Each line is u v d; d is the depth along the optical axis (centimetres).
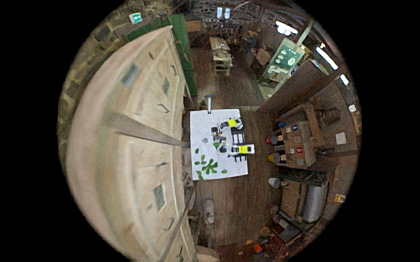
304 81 83.2
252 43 230.2
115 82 14.7
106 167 12.3
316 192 49.4
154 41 29.7
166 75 58.3
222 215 147.8
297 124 118.6
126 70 17.9
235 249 94.5
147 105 38.4
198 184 174.1
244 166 104.3
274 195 157.4
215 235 123.7
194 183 149.2
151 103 42.3
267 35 155.5
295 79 87.1
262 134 209.5
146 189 28.8
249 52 261.5
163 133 57.2
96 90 14.8
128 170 21.7
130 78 22.4
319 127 80.6
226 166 104.6
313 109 92.0
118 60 21.0
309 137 105.1
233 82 260.5
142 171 30.0
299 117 150.3
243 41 264.4
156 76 44.0
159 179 42.6
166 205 40.4
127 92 22.5
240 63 301.3
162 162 49.7
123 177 18.4
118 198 12.7
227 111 127.0
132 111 27.5
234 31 299.5
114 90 15.1
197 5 138.5
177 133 85.1
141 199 23.0
